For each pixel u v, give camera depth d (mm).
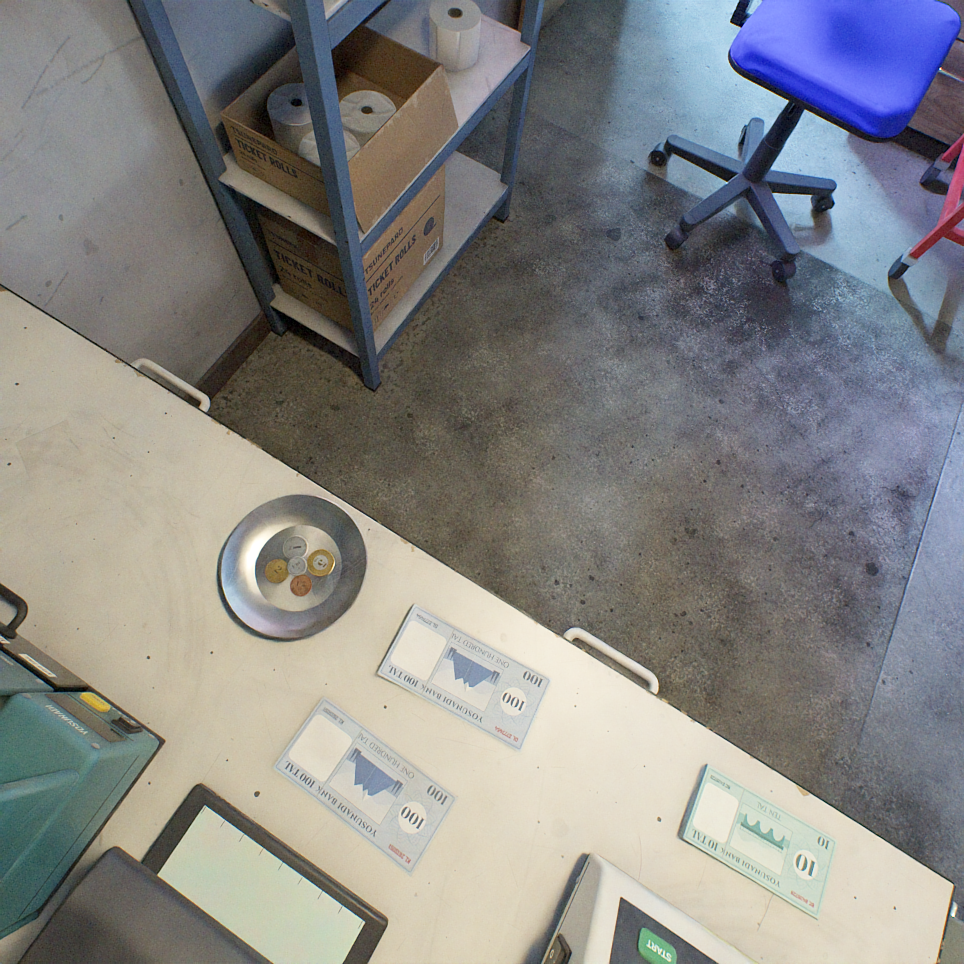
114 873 382
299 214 1057
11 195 817
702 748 554
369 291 1274
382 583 586
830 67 1258
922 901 524
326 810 515
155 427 625
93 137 875
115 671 541
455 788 528
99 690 534
